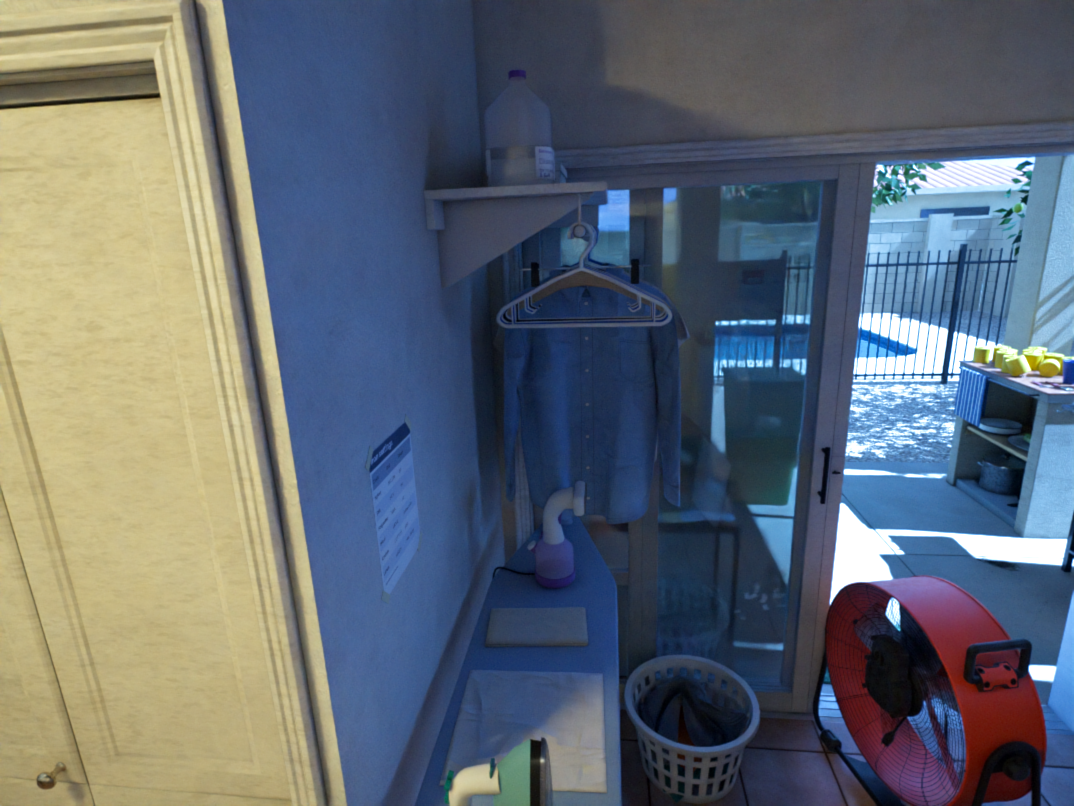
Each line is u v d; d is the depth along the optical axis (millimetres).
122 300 776
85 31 652
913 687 1836
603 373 1751
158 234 738
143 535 871
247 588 865
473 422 1790
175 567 880
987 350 4030
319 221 847
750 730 1951
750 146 1810
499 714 1238
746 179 1866
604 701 1263
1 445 849
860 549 3529
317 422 838
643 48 1784
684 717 2122
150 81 690
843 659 2219
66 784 1023
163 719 963
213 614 895
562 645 1437
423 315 1317
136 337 788
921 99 1735
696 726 2062
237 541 845
